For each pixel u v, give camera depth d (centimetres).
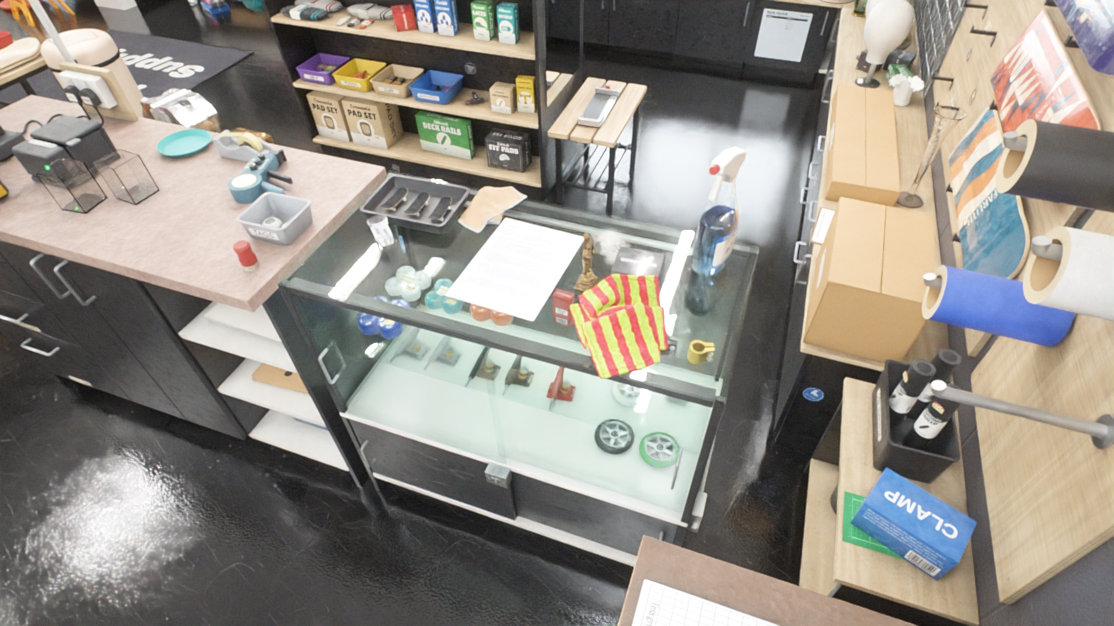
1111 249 78.3
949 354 146.7
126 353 186.7
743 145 354.4
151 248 147.4
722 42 412.9
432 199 155.0
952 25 257.9
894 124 253.4
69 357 207.2
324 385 169.6
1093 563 98.0
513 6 255.6
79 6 520.0
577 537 179.2
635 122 317.4
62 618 175.7
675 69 425.7
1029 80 152.8
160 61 439.3
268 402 182.8
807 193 320.4
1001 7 204.9
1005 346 141.8
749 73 420.4
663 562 95.6
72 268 158.1
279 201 153.4
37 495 202.8
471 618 174.9
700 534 191.8
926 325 185.3
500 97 283.3
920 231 177.1
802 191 298.4
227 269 141.9
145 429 220.6
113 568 185.7
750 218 305.7
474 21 263.9
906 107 281.2
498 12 257.2
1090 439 103.4
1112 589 92.5
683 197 318.7
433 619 174.8
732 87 405.9
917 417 160.5
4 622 175.1
